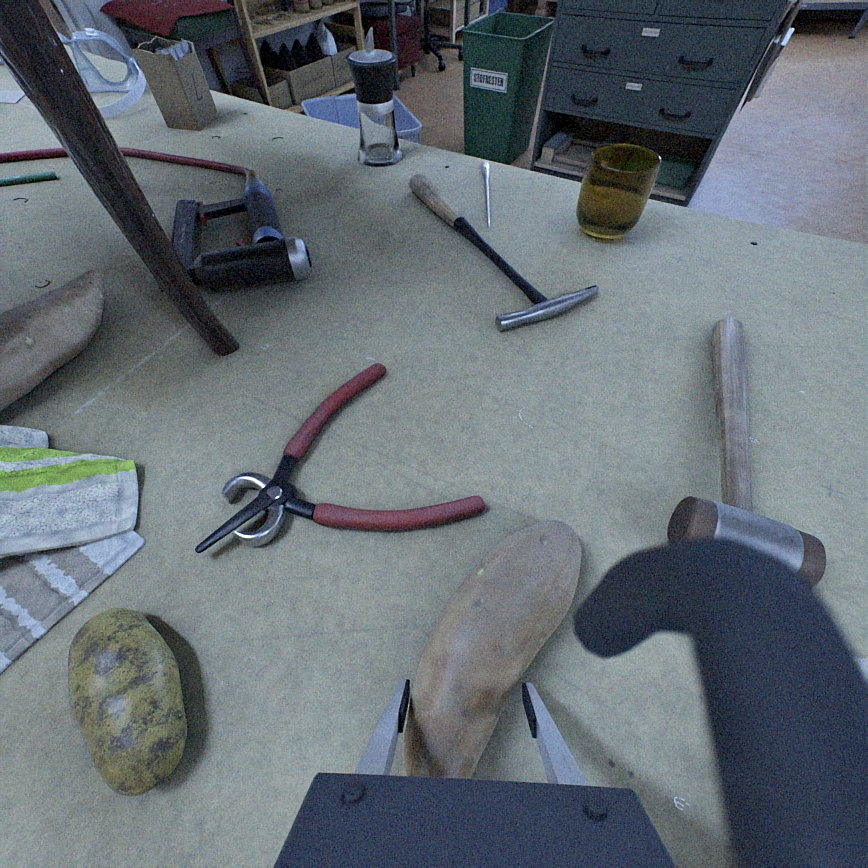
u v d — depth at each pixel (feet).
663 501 1.065
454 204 1.968
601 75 6.464
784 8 5.356
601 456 1.145
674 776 0.751
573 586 0.840
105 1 7.308
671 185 7.081
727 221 1.858
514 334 1.435
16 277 1.639
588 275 1.632
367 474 1.118
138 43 7.627
